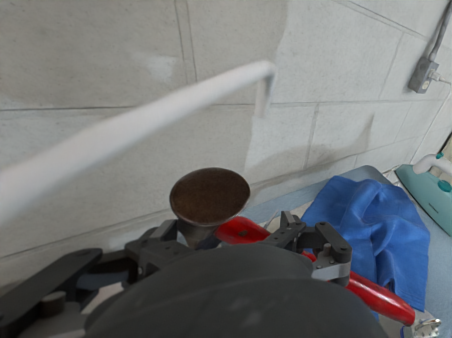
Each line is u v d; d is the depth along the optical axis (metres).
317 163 0.588
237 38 0.288
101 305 0.081
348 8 0.377
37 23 0.181
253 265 0.075
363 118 0.616
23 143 0.214
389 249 0.390
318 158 0.578
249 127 0.379
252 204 0.502
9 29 0.174
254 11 0.283
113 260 0.111
